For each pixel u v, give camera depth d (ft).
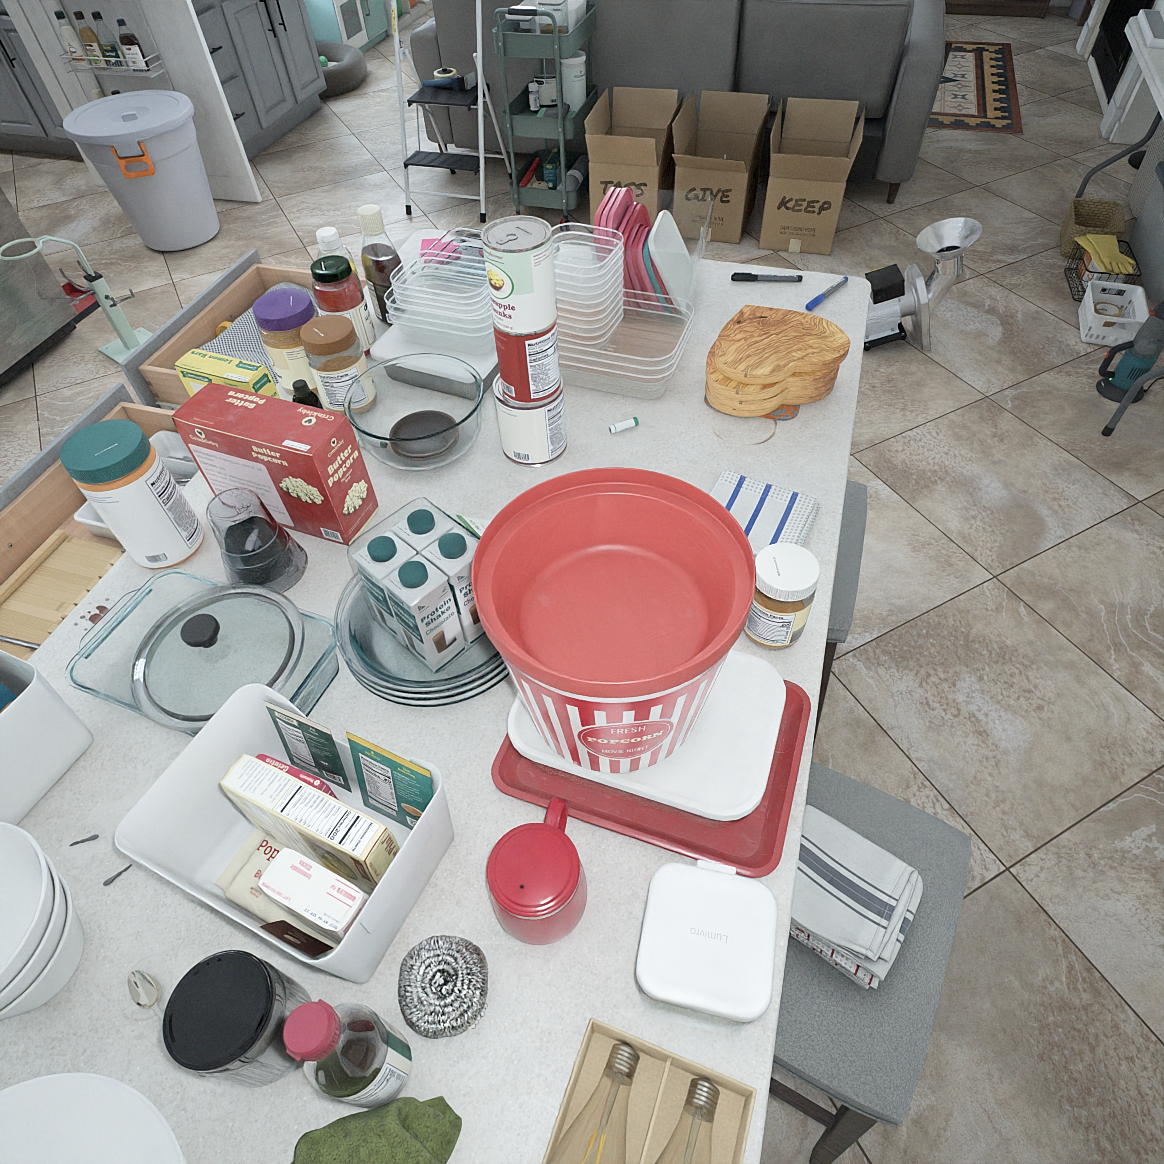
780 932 2.408
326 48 16.444
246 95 13.219
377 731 2.925
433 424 3.979
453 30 11.678
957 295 10.121
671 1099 2.133
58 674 3.156
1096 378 8.882
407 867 2.233
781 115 10.885
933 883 3.383
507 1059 2.219
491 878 2.221
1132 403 8.570
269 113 13.738
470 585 2.793
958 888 3.392
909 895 3.184
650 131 11.584
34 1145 1.885
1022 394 8.751
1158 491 7.685
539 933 2.254
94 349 10.152
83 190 13.411
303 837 2.234
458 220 12.090
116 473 3.071
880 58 10.527
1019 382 8.893
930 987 3.146
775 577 2.811
